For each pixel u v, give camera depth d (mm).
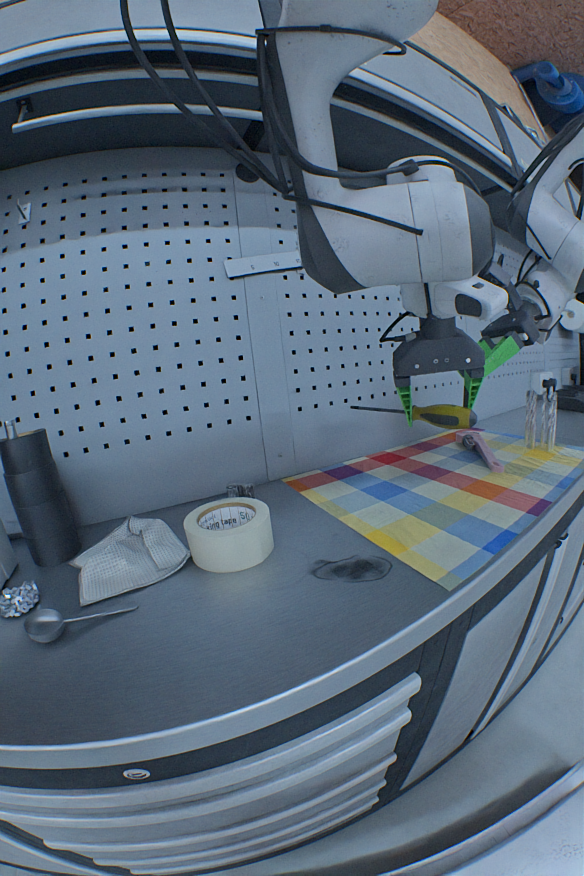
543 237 324
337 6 72
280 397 622
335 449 697
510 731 587
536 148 604
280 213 559
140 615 284
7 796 86
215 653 236
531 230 332
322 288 624
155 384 523
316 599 296
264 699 187
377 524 424
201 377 554
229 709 179
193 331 535
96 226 427
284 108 158
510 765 464
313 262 255
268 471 636
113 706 171
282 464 646
